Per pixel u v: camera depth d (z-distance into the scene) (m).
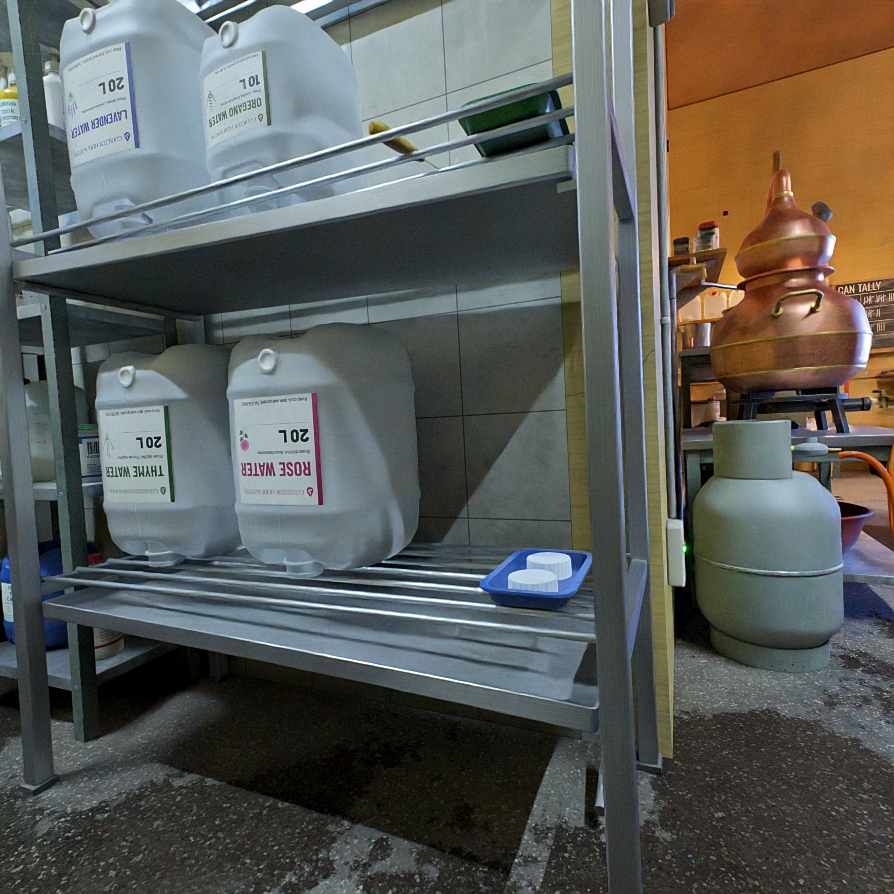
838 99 4.337
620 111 0.827
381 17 1.029
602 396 0.499
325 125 0.790
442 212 0.613
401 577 1.032
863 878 0.666
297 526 0.759
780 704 1.043
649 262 0.864
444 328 1.015
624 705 0.508
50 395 1.022
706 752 0.909
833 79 4.343
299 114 0.762
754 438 1.182
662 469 1.007
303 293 1.000
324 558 0.758
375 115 1.046
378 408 0.773
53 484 1.127
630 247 0.832
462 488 1.020
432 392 1.033
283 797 0.852
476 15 0.955
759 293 1.559
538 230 0.680
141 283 0.911
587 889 0.663
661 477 0.944
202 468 0.874
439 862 0.712
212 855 0.748
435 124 0.586
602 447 0.502
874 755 0.888
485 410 0.991
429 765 0.909
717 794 0.811
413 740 0.981
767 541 1.137
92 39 0.859
